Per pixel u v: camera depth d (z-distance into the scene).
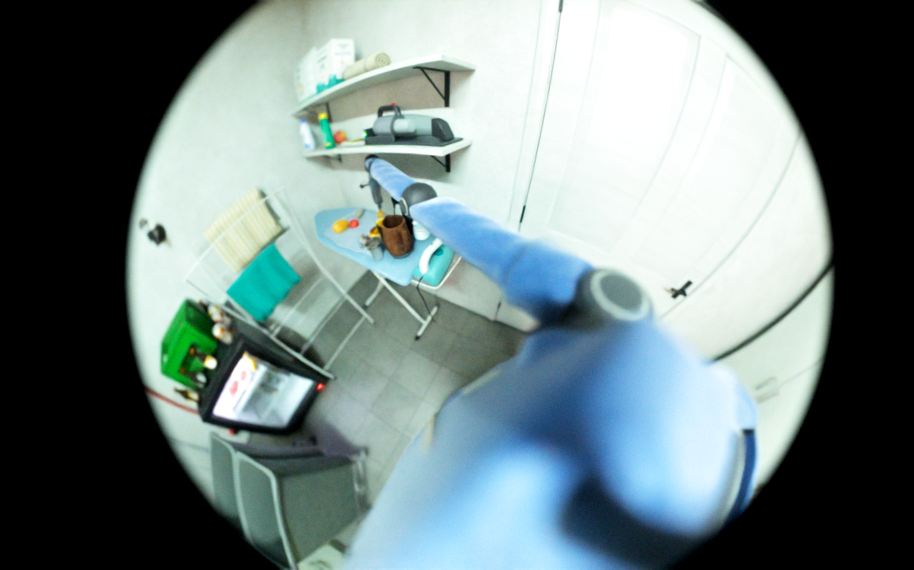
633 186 0.524
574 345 0.150
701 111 0.207
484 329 1.571
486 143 0.652
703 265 0.520
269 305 0.649
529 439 0.063
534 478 0.054
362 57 0.442
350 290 1.711
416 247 0.890
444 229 0.402
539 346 0.190
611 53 0.248
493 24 0.291
